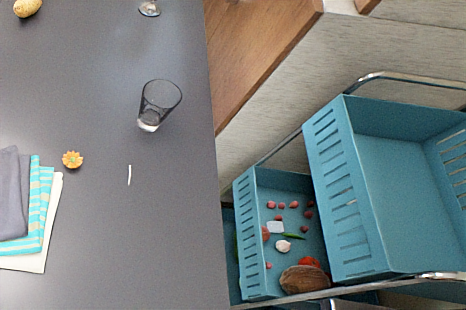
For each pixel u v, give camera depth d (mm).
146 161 709
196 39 881
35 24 886
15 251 581
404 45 639
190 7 939
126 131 742
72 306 575
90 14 911
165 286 595
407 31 615
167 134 742
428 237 655
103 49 853
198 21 913
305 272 832
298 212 1006
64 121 748
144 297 586
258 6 829
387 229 659
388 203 685
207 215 659
